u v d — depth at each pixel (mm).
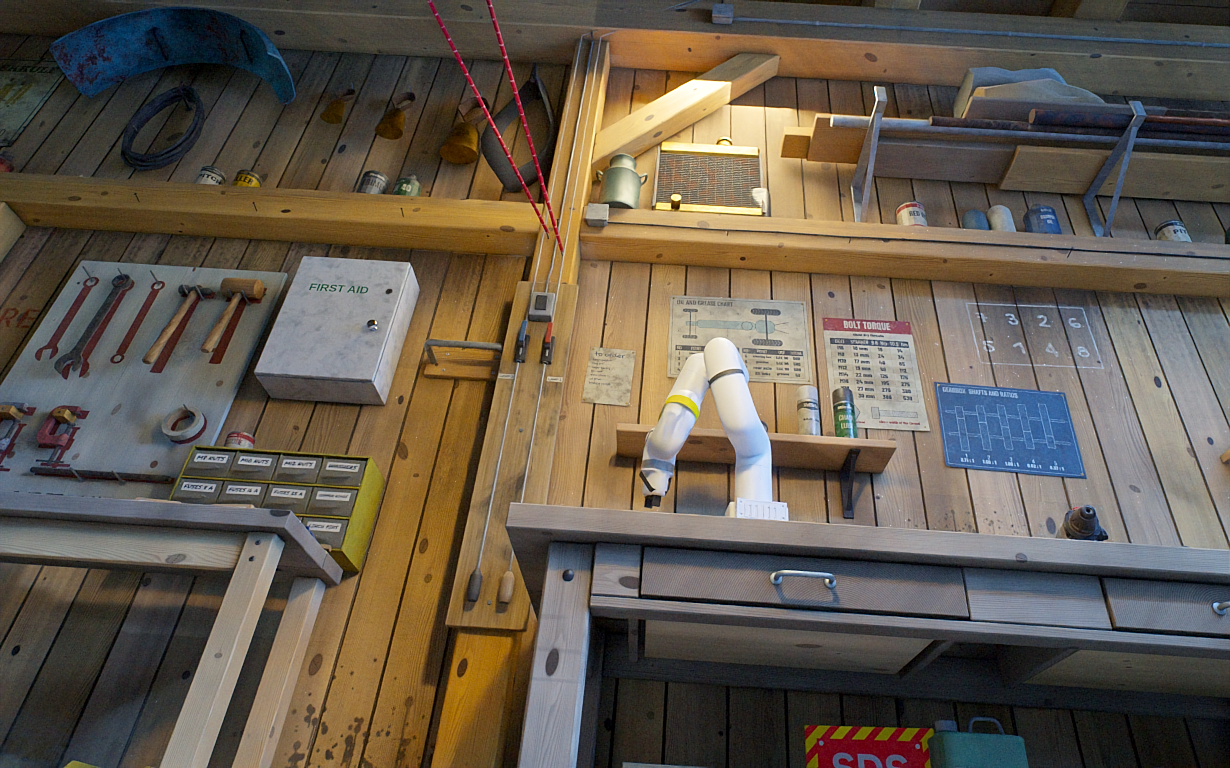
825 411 2496
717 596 1439
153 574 2148
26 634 2049
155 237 2866
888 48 3354
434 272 2797
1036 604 1448
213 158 3118
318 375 2357
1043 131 2838
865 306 2751
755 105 3385
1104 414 2511
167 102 3243
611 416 2470
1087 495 2345
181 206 2775
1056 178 3009
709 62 3462
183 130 3215
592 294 2755
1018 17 3471
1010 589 1463
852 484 2274
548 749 1300
